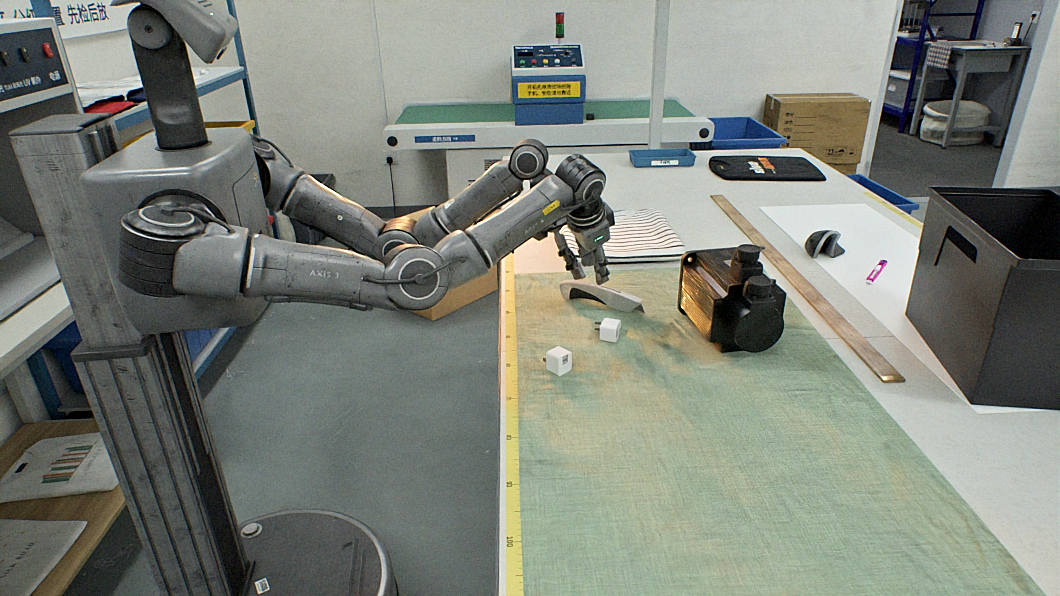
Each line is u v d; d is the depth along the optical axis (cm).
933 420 100.6
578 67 326.5
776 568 76.4
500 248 104.0
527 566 77.1
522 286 145.0
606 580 75.2
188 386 126.1
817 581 74.7
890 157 565.2
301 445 233.7
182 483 122.4
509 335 125.9
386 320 316.2
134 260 84.7
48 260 170.1
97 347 110.3
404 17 393.8
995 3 591.8
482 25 397.7
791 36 408.8
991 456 93.1
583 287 135.4
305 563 153.8
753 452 94.5
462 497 209.5
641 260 153.8
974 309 103.3
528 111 334.0
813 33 408.7
